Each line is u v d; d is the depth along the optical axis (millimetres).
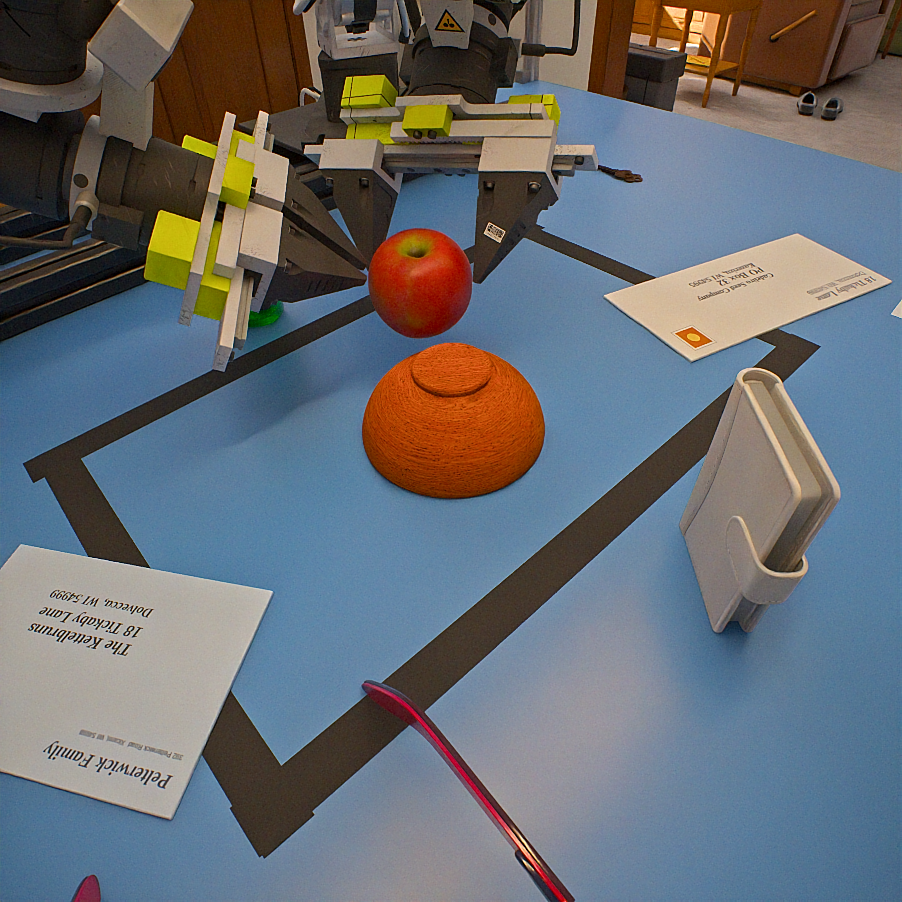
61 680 285
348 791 251
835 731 261
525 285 532
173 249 287
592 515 350
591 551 333
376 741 265
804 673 280
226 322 299
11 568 332
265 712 275
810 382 429
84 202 289
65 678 286
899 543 330
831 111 2978
